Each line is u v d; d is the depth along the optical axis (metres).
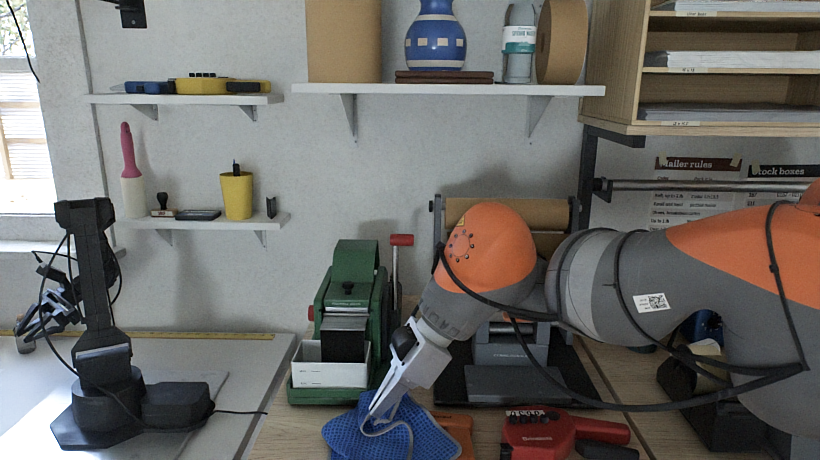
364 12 1.009
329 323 0.955
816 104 1.164
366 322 0.962
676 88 1.261
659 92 1.264
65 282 1.263
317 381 0.930
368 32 1.025
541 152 1.346
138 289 1.469
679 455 0.828
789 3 0.929
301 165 1.366
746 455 0.829
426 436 0.837
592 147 1.281
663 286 0.543
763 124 0.980
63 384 1.198
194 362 1.320
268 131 1.343
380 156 1.356
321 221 1.406
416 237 1.414
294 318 1.485
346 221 1.405
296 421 0.902
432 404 0.953
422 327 0.799
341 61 1.019
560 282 0.631
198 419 1.056
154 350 1.376
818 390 0.456
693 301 0.531
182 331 1.502
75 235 1.030
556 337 1.171
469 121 1.328
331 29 1.004
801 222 0.462
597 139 1.276
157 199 1.326
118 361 1.053
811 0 1.183
